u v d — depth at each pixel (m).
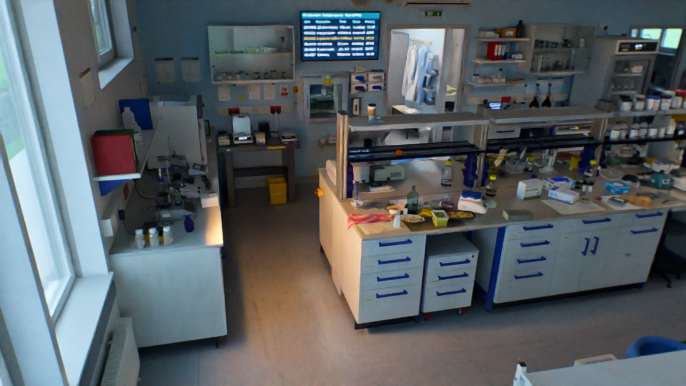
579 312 4.202
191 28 5.801
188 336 3.624
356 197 3.937
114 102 3.872
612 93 6.849
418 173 4.755
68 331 2.655
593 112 4.398
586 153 4.637
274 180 6.313
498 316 4.136
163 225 3.499
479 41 6.694
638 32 10.394
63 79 2.683
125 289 3.353
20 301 2.002
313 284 4.553
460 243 3.964
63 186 2.906
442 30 7.961
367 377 3.463
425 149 4.211
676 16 7.337
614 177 4.720
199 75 6.029
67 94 2.717
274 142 6.013
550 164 4.801
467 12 6.535
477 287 4.327
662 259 4.681
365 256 3.604
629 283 4.414
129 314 3.435
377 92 6.672
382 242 3.591
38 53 2.605
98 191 3.127
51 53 2.620
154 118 4.404
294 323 4.015
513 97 7.148
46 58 2.623
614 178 4.693
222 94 6.184
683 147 5.028
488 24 6.673
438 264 3.817
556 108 4.533
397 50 9.355
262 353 3.679
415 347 3.762
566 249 4.063
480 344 3.804
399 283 3.779
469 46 6.731
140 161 3.303
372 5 6.201
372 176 4.557
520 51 6.859
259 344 3.772
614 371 2.004
